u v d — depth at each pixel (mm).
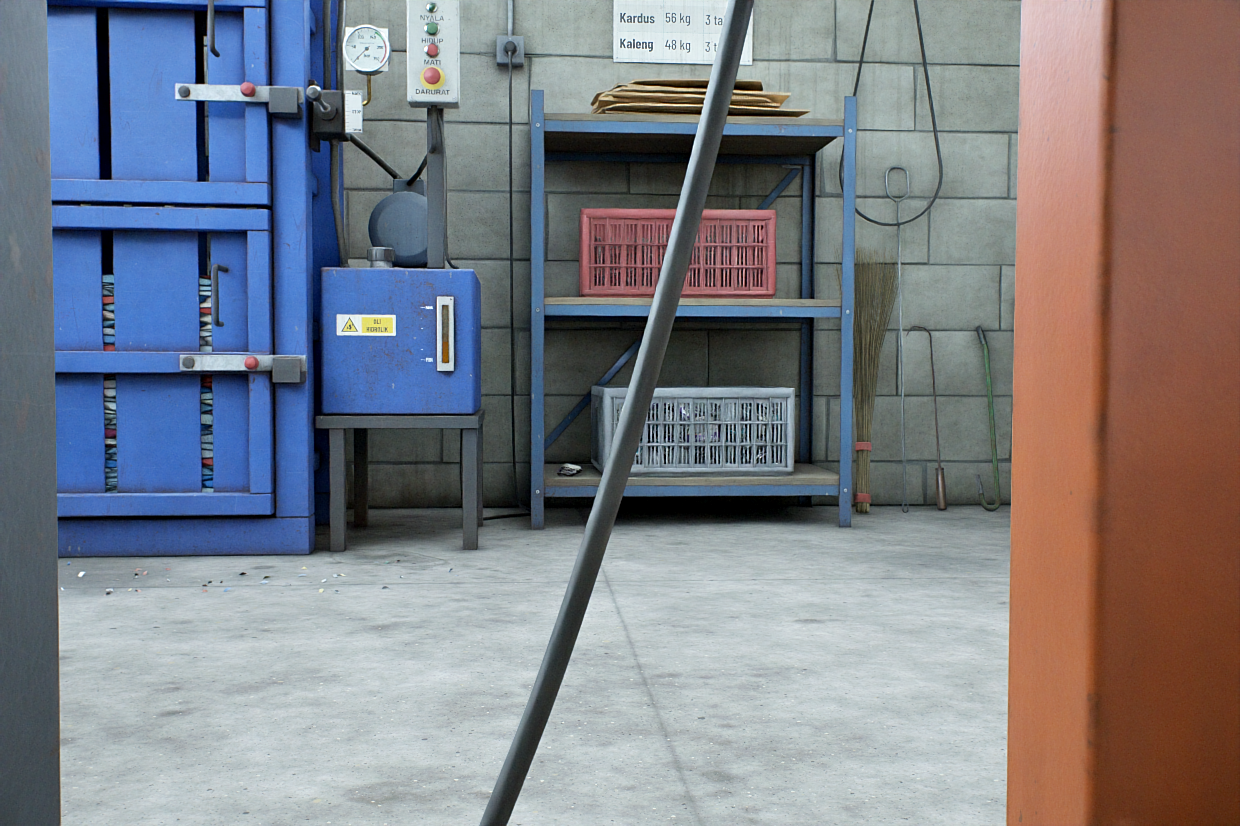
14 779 217
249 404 2853
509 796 422
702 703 1658
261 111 2824
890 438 3943
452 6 2876
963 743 1492
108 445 2893
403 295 2947
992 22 3908
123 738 1502
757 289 3428
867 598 2400
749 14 434
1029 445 376
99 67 3326
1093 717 337
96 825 1224
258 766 1398
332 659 1896
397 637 2047
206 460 2916
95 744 1479
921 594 2445
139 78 2845
